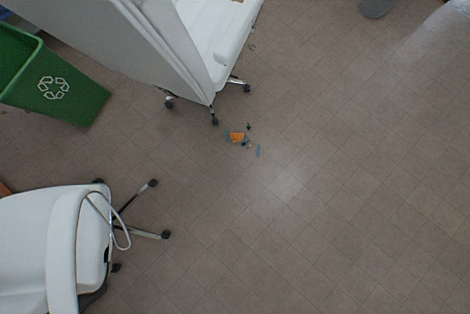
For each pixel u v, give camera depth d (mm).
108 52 483
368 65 1350
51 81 899
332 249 1138
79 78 1021
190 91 597
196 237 1138
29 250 653
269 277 1107
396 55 1367
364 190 1200
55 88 932
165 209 1163
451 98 1316
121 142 1229
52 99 943
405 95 1315
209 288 1093
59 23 391
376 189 1203
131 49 388
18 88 795
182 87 581
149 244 1128
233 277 1104
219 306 1078
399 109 1297
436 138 1266
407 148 1251
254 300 1086
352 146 1248
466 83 1337
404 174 1222
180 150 1226
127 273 1100
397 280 1115
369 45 1377
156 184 1178
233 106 1282
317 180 1207
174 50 372
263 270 1113
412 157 1241
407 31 1402
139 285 1090
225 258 1121
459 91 1326
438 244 1152
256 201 1179
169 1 306
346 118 1280
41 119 1247
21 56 933
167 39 338
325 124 1271
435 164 1236
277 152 1233
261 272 1111
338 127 1268
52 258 462
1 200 702
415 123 1281
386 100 1306
